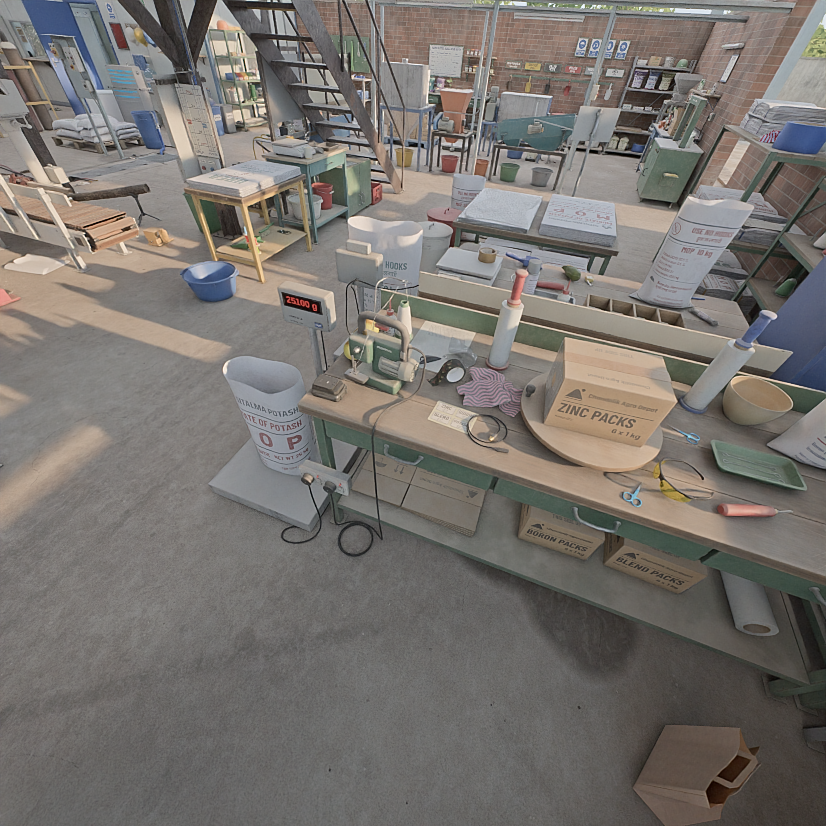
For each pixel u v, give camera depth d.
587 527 1.494
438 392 1.340
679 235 1.671
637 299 1.936
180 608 1.568
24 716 1.302
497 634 1.559
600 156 9.088
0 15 9.243
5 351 2.703
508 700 1.403
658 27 7.907
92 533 1.778
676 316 1.705
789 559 0.952
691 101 5.808
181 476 2.028
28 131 4.488
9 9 9.077
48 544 1.730
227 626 1.530
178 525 1.828
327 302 1.646
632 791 1.246
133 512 1.865
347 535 1.836
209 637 1.499
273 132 4.237
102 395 2.436
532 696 1.415
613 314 1.613
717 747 1.130
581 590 1.510
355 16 9.560
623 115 8.985
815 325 1.488
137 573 1.659
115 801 1.171
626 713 1.393
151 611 1.555
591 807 1.214
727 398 1.275
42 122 7.911
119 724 1.300
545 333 1.518
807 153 2.551
